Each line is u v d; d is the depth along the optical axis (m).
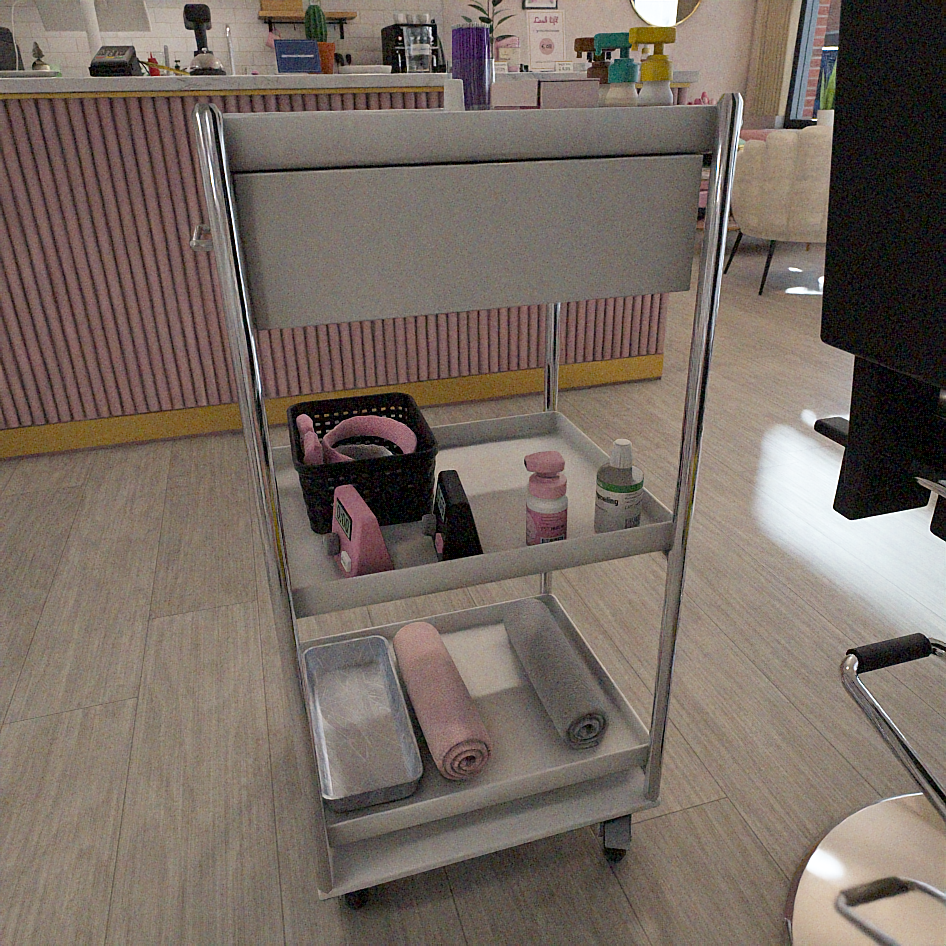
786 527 1.642
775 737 1.105
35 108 1.731
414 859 0.833
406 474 0.785
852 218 0.492
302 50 1.874
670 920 0.863
